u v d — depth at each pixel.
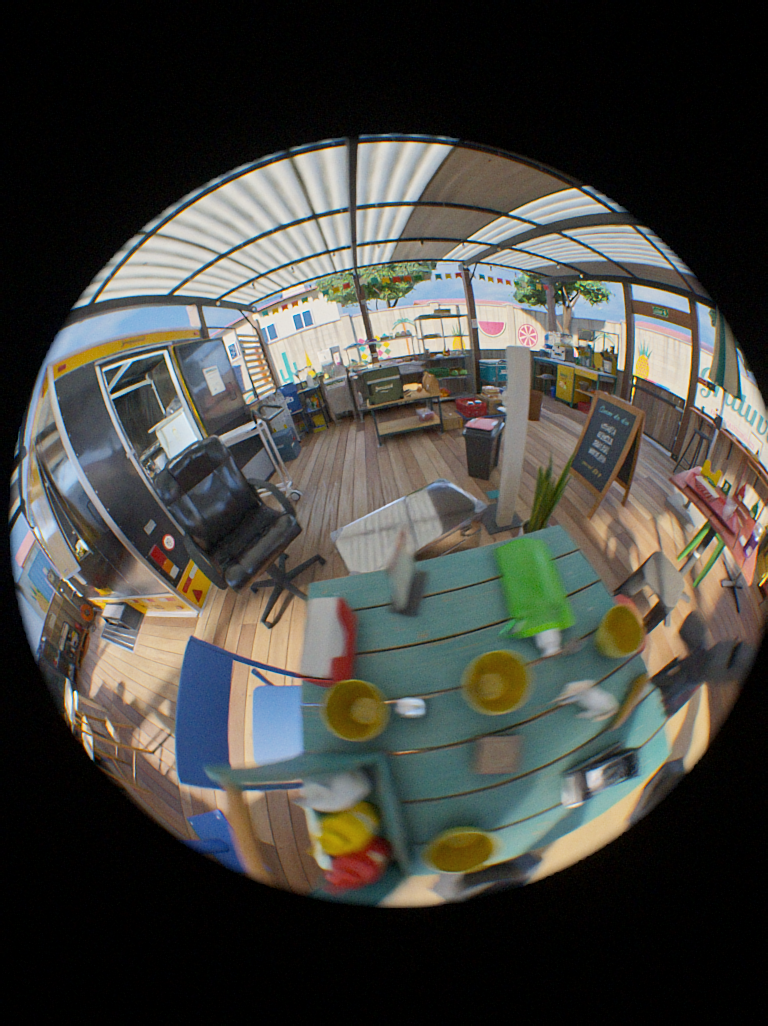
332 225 0.947
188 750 0.180
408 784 0.200
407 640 0.404
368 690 0.316
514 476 1.227
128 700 0.602
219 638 1.187
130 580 1.025
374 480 2.267
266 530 1.063
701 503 0.380
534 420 2.854
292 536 1.113
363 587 0.512
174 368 1.182
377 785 0.199
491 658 0.309
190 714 0.257
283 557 1.574
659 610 0.473
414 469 2.289
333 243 1.397
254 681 0.964
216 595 1.485
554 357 3.250
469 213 0.790
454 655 0.365
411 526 1.193
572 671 0.277
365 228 1.138
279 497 1.147
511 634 0.367
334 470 2.610
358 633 0.430
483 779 0.185
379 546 1.130
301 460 3.086
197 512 0.989
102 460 0.596
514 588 0.417
